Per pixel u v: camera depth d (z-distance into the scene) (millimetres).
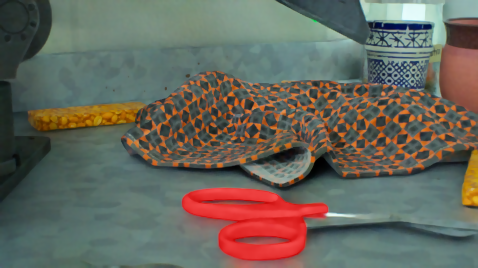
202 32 855
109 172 486
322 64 975
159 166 505
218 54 854
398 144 522
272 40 931
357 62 1021
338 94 588
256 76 901
